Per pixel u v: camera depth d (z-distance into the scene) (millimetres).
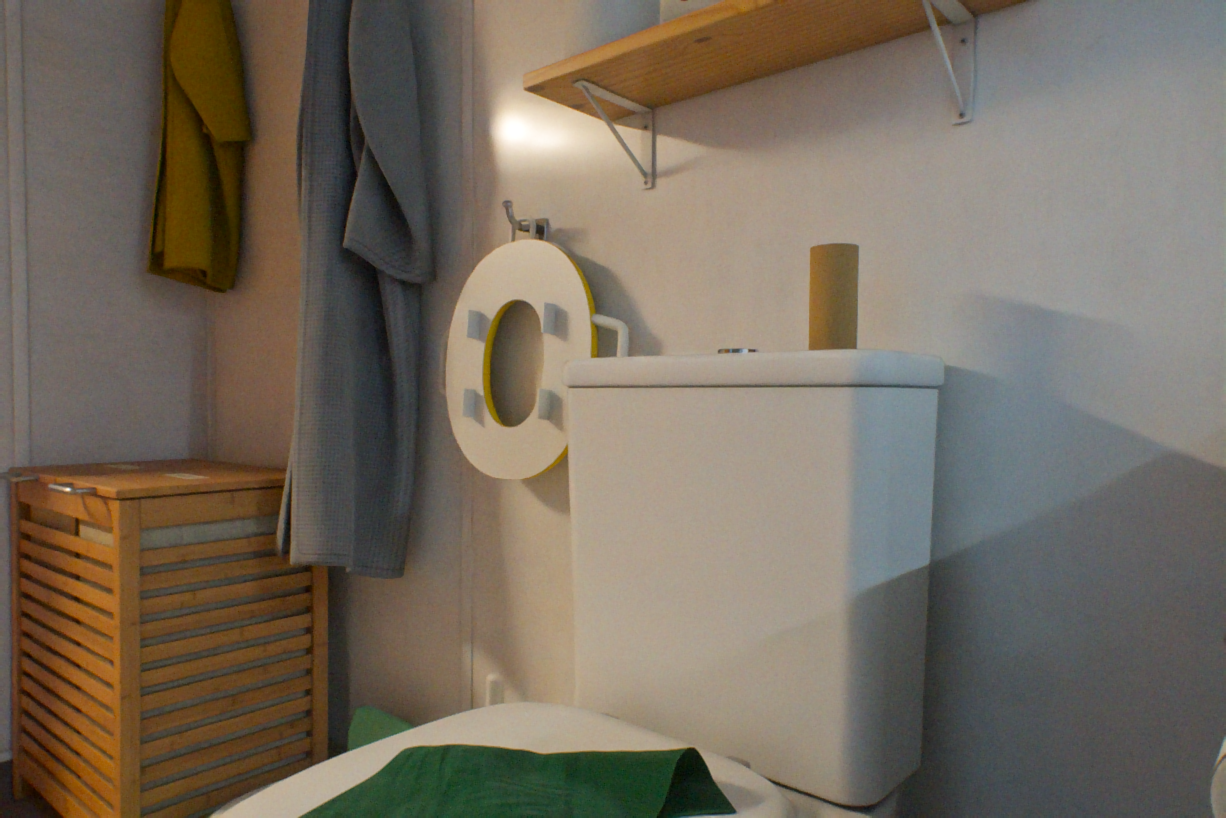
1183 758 690
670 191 1021
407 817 598
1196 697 683
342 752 1534
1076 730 740
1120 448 714
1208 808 680
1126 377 710
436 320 1330
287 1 1614
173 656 1277
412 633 1387
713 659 797
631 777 639
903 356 708
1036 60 752
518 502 1211
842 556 706
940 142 808
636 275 1059
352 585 1504
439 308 1324
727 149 966
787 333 919
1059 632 747
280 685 1407
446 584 1325
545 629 1179
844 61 871
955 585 806
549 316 1084
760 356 748
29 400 1603
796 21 794
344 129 1271
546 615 1177
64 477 1378
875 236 852
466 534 1286
